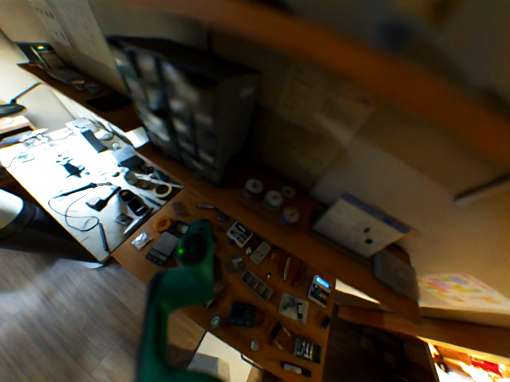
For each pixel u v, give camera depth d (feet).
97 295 3.074
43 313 2.623
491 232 0.896
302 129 1.141
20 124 2.565
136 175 2.698
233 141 1.106
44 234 2.045
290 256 2.449
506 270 1.009
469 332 1.699
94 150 2.742
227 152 1.118
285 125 1.187
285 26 0.295
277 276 2.205
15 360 2.158
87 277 3.209
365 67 0.282
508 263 0.965
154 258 1.872
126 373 2.494
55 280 2.989
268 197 1.191
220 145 0.958
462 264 1.197
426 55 0.566
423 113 0.283
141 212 2.304
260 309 1.886
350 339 3.783
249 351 1.587
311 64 0.813
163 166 1.354
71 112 4.023
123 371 2.499
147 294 0.845
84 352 2.493
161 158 1.406
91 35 1.415
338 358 3.457
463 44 0.491
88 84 1.762
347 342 3.723
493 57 0.472
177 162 1.411
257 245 2.432
